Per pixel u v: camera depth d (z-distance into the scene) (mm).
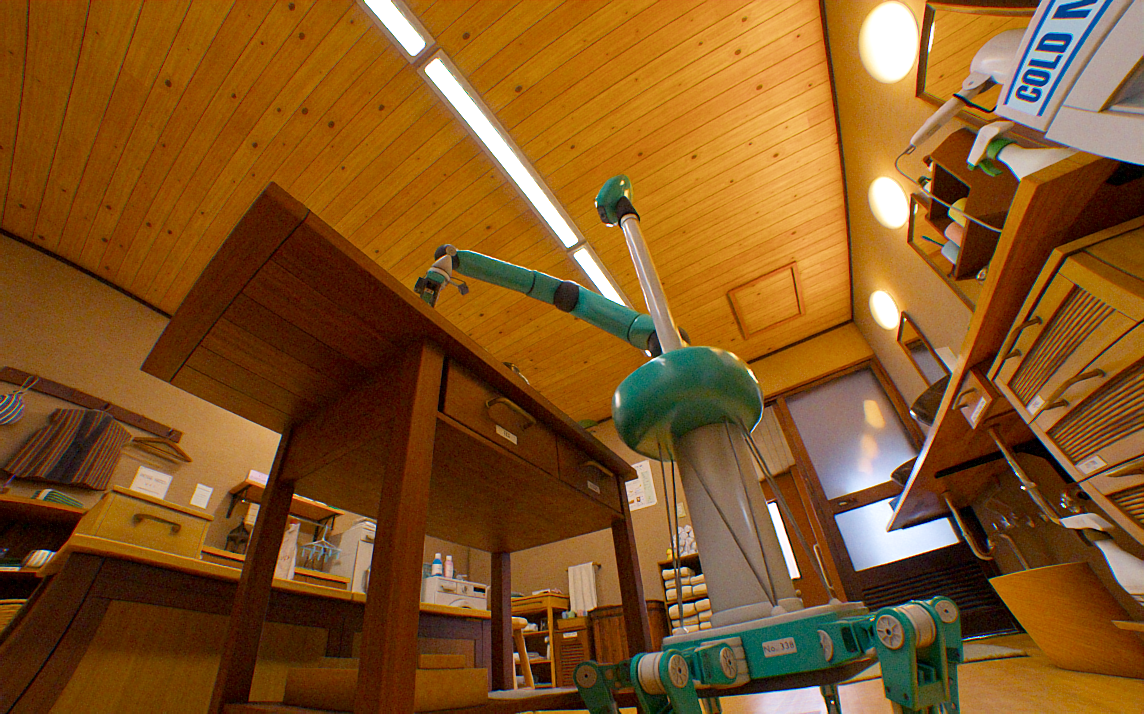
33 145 1622
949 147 1094
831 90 1752
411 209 2200
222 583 703
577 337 3179
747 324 3184
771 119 1893
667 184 2192
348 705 477
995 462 1505
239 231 443
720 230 2457
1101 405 525
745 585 703
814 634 534
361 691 363
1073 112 415
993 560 2001
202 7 1316
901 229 1787
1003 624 1877
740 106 1842
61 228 1945
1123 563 725
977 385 845
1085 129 412
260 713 445
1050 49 415
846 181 2142
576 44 1600
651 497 3518
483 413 680
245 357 622
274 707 481
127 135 1630
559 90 1761
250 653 563
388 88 1676
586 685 716
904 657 392
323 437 686
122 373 2208
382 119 1787
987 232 1017
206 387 674
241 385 679
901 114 1356
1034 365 626
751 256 2633
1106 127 397
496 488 804
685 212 2344
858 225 2270
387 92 1690
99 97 1501
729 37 1582
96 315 2163
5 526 1592
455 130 1874
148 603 587
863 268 2496
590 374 3575
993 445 1327
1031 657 1215
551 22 1522
